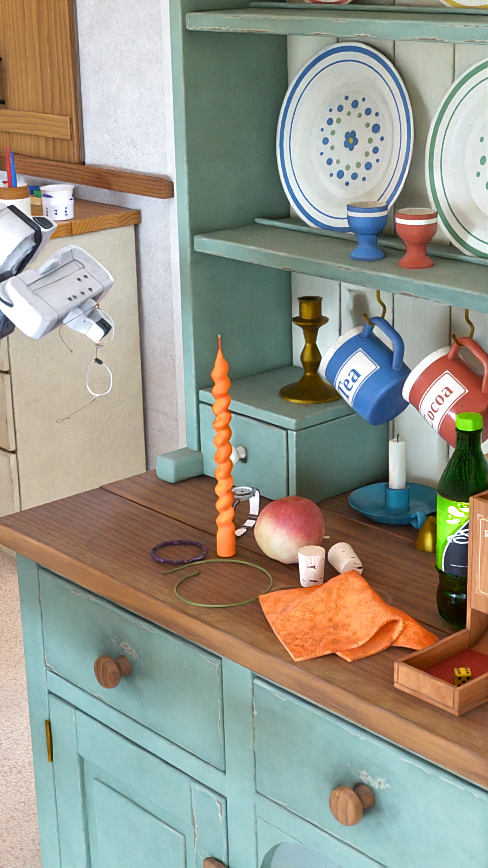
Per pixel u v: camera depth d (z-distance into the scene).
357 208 1.782
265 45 1.990
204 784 1.758
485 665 1.513
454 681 1.471
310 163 1.994
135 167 3.920
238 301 2.059
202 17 1.867
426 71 1.839
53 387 3.894
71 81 3.996
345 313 2.044
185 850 1.826
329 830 1.587
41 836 2.087
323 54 1.943
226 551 1.805
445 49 1.809
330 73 1.940
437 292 1.677
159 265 3.937
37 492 3.935
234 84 1.970
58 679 1.952
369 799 1.518
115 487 2.044
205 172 1.971
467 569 1.572
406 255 1.761
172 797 1.806
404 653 1.559
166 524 1.913
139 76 3.822
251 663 1.588
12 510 3.913
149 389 4.096
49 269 1.894
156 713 1.789
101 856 1.978
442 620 1.630
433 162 1.821
